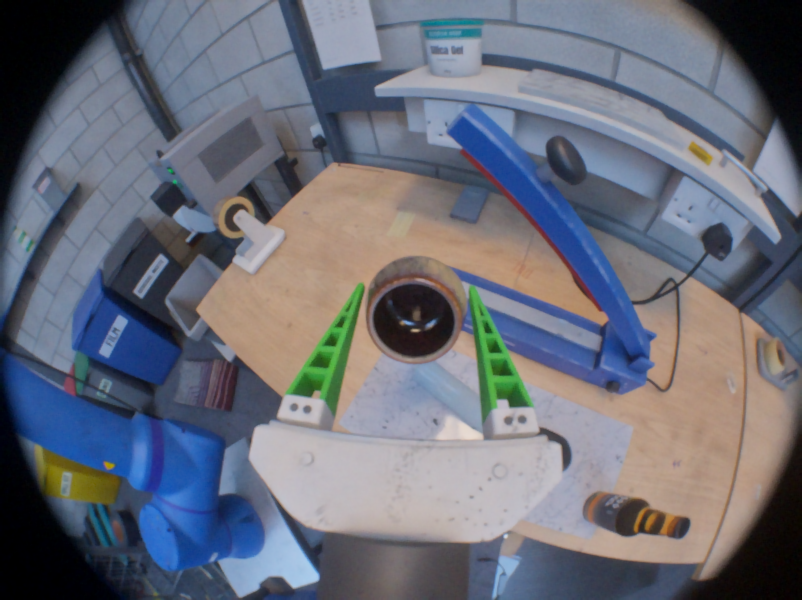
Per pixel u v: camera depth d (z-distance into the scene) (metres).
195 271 1.024
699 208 0.208
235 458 0.559
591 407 0.375
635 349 0.296
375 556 0.054
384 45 0.486
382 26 0.436
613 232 0.609
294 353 0.513
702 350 0.357
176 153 0.479
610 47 0.250
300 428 0.108
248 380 1.460
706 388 0.314
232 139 0.617
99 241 1.067
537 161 0.590
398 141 0.768
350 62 0.512
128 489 1.009
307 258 0.646
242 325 0.570
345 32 0.430
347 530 0.069
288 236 0.706
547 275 0.523
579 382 0.402
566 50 0.313
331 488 0.081
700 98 0.186
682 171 0.193
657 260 0.496
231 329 0.569
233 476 0.531
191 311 1.054
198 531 0.279
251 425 1.306
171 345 1.538
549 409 0.389
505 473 0.083
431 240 0.615
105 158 0.862
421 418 0.418
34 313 0.543
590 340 0.367
